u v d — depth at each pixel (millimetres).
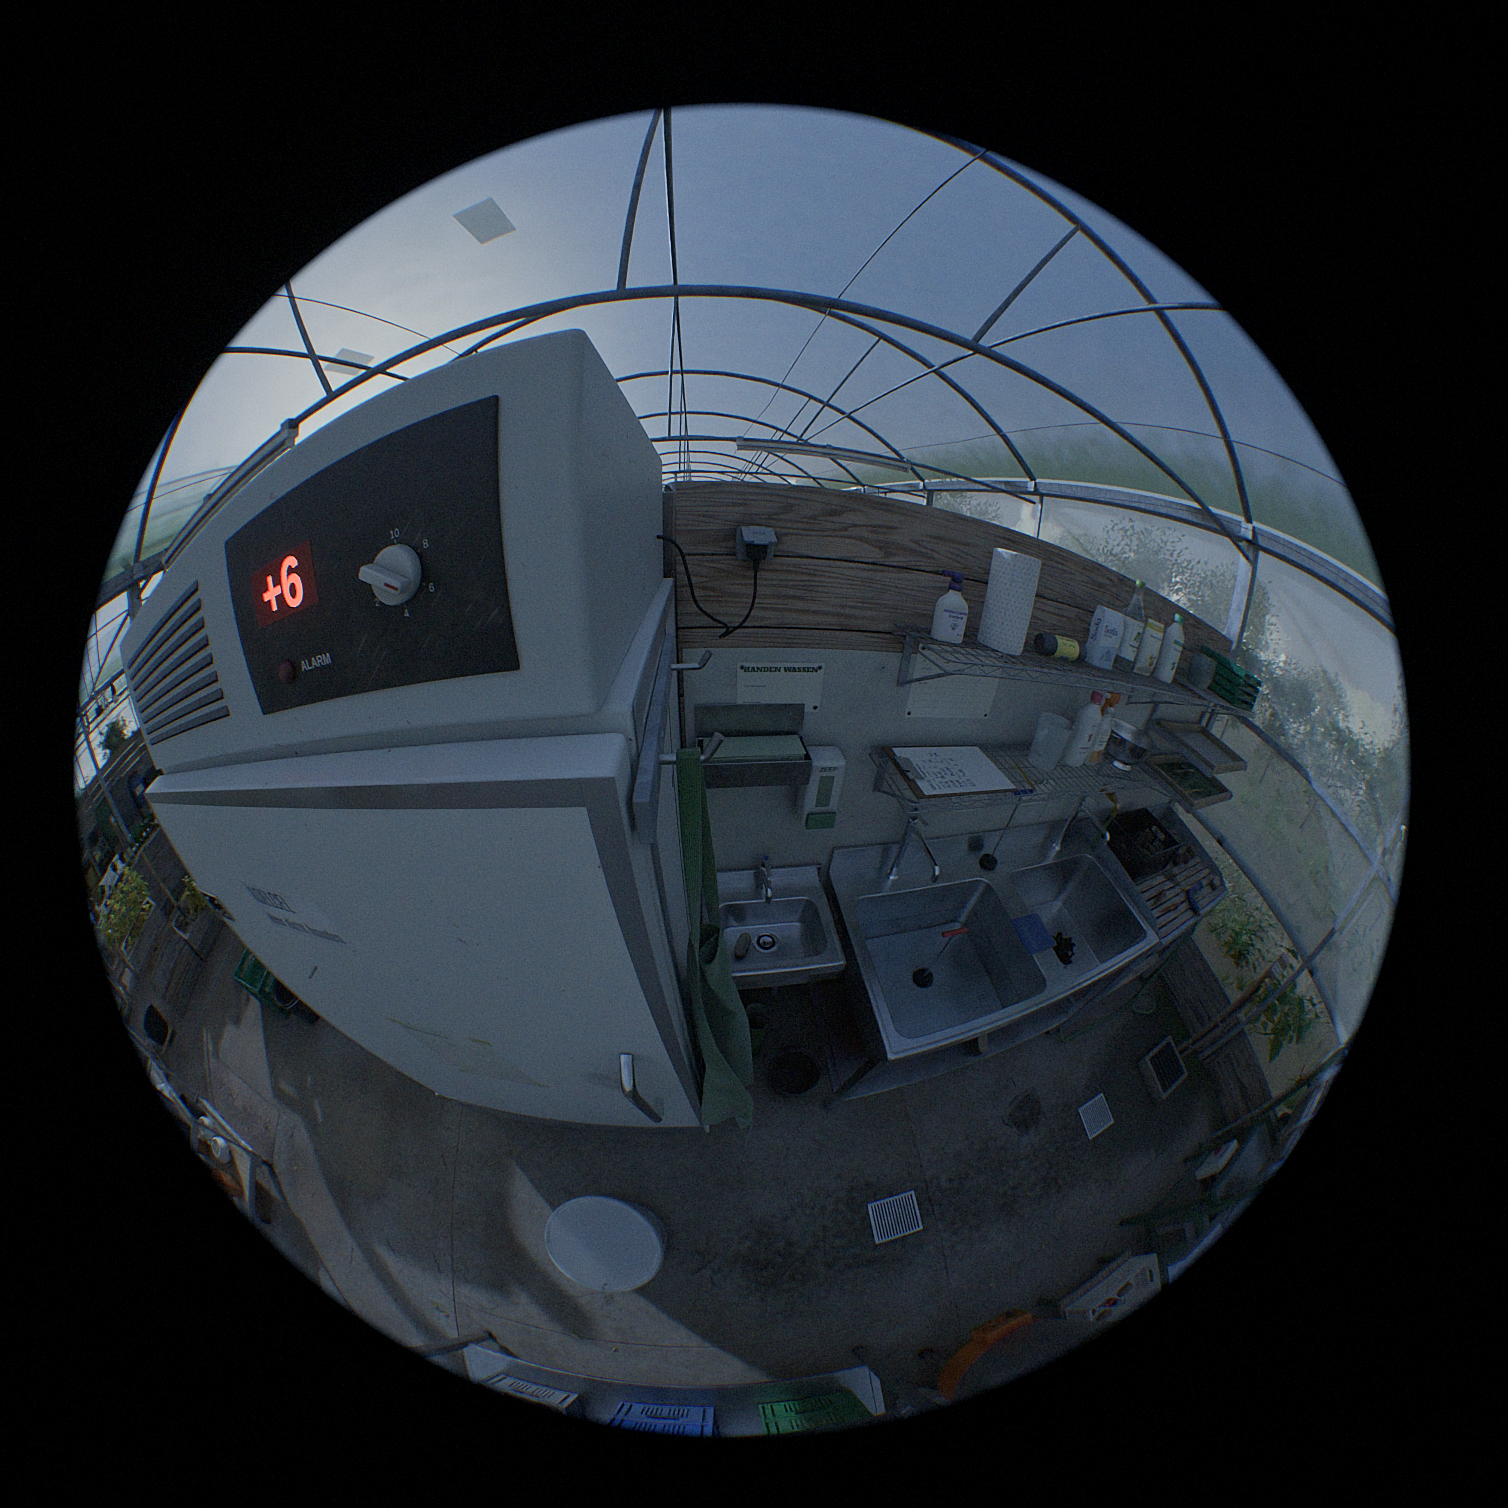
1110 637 799
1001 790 924
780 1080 1442
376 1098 977
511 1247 628
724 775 956
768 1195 1002
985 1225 722
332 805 218
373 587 174
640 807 265
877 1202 933
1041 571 846
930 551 819
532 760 245
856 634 928
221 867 240
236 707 190
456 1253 496
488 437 151
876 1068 928
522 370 133
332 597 176
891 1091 1365
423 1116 1011
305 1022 1104
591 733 294
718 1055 568
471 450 153
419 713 243
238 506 96
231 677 173
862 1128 1233
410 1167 768
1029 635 954
